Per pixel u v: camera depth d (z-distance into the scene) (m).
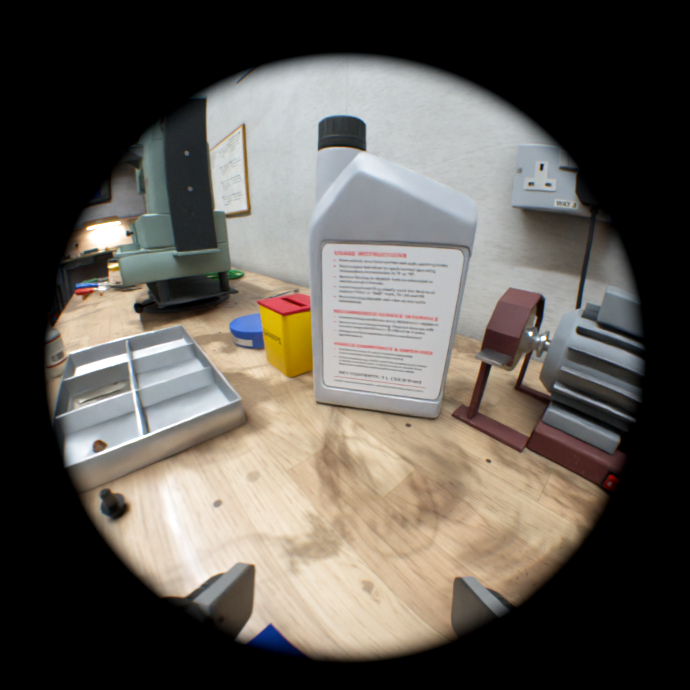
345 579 0.140
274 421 0.265
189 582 0.131
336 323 0.245
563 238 0.325
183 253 0.450
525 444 0.231
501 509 0.178
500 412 0.282
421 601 0.129
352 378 0.267
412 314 0.226
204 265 0.531
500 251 0.397
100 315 0.589
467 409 0.279
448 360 0.238
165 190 0.433
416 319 0.227
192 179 0.416
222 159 1.045
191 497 0.184
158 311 0.587
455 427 0.261
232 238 1.204
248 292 0.773
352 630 0.116
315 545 0.159
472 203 0.185
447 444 0.240
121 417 0.253
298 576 0.141
